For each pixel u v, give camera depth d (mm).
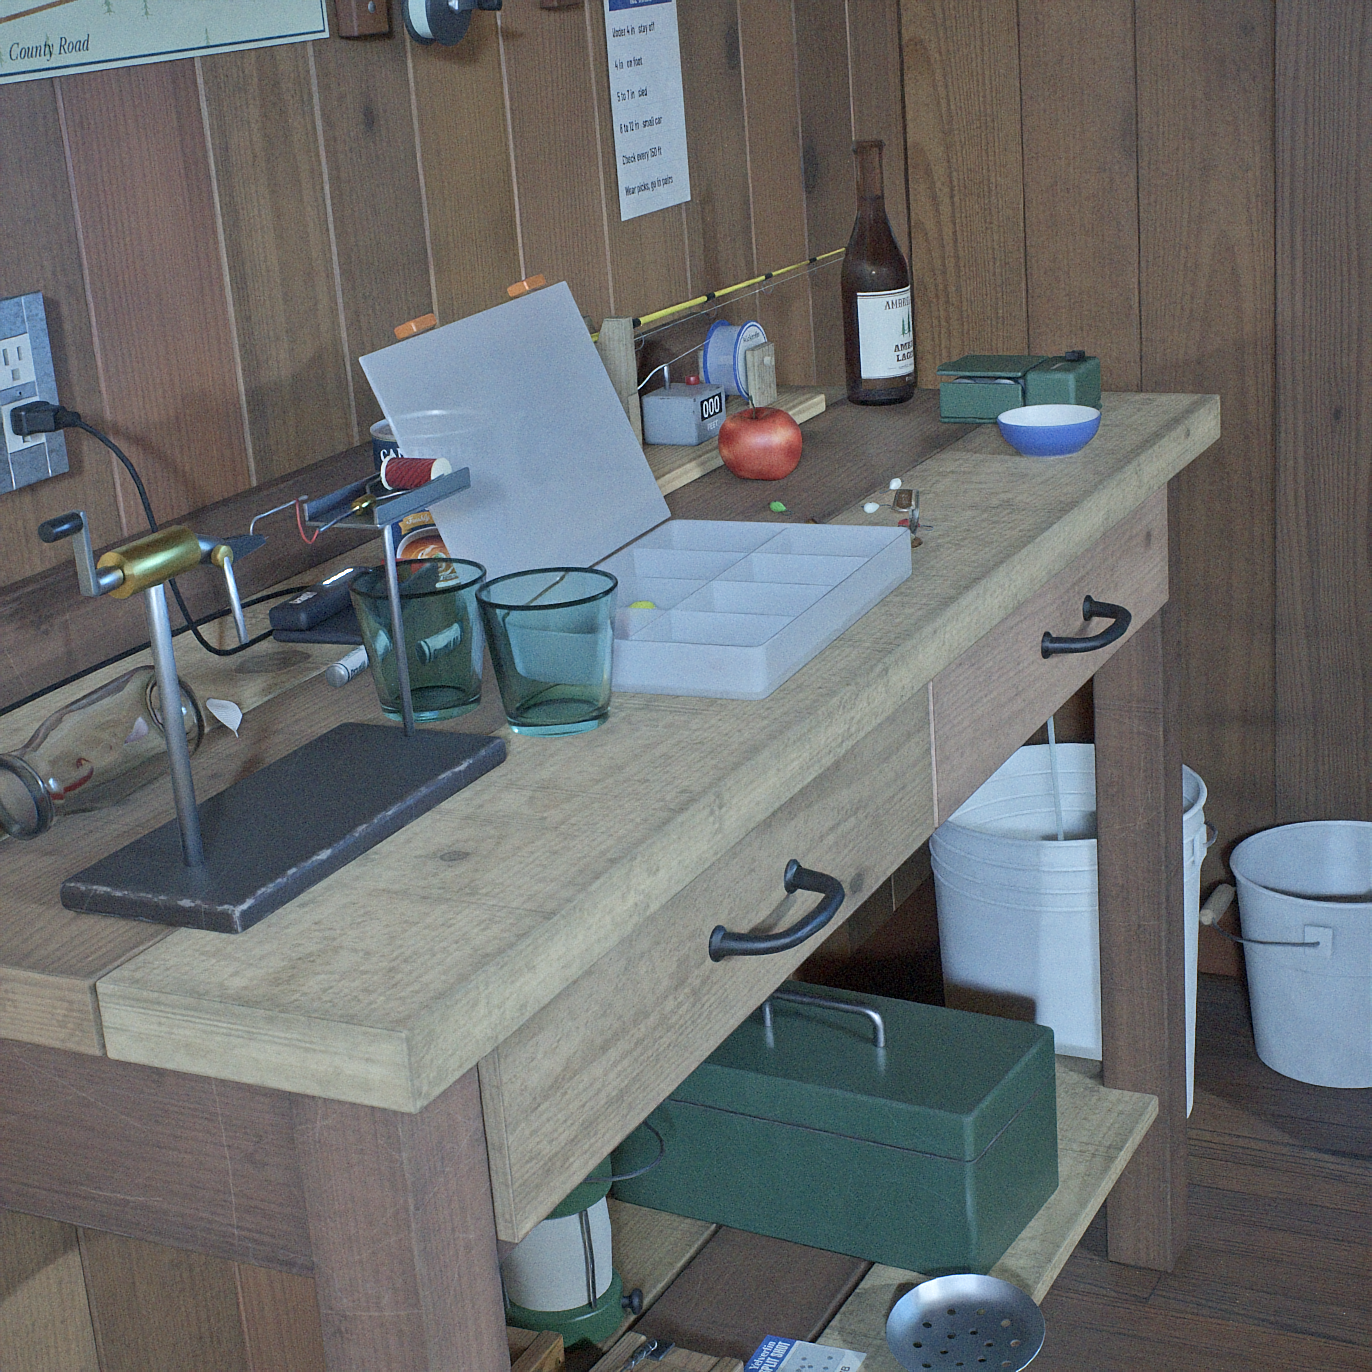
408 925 1137
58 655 1547
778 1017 2137
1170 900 2222
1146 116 2663
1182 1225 2351
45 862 1252
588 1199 1909
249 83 1713
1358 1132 2559
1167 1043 2253
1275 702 2806
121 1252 1682
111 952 1133
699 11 2318
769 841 1396
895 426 2109
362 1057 1042
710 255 2377
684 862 1252
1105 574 1941
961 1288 1932
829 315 2645
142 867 1190
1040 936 2467
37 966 1124
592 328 1932
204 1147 1161
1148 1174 2304
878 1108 1980
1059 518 1766
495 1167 1159
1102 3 2646
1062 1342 2233
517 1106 1158
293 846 1202
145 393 1638
